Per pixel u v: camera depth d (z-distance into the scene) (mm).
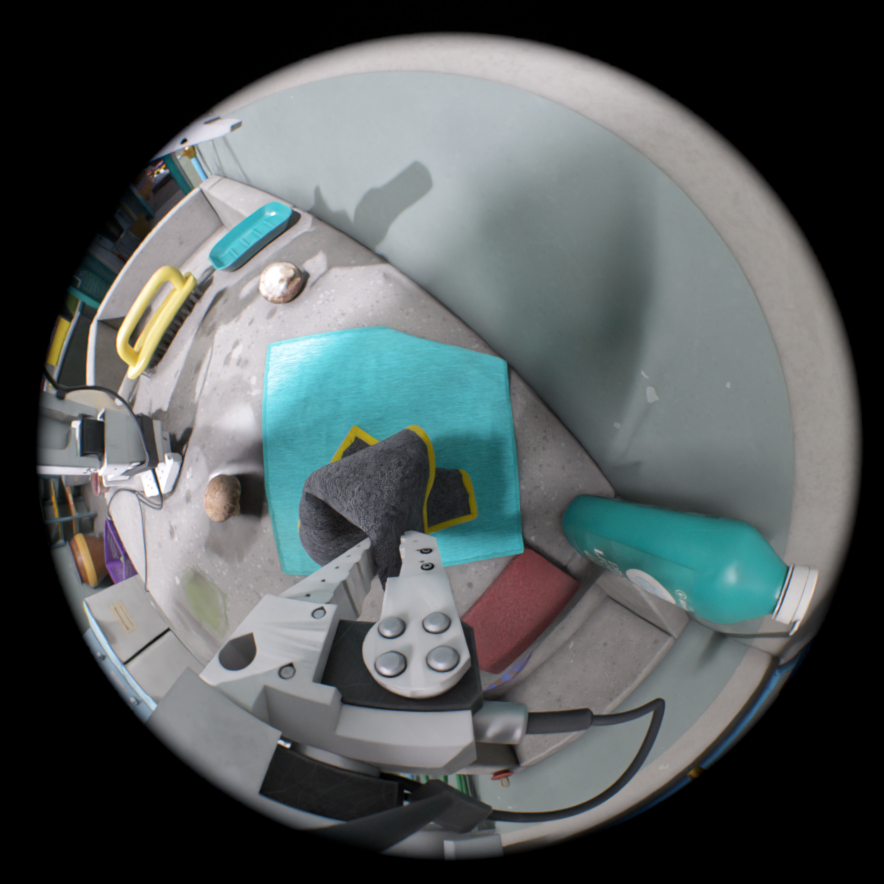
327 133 65
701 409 92
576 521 197
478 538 208
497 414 215
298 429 187
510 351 212
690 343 75
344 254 199
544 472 223
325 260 196
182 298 133
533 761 212
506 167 66
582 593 228
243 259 166
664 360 97
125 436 77
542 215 83
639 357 111
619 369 131
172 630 382
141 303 80
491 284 156
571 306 123
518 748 265
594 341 131
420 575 61
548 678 431
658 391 115
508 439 216
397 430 201
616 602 482
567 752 207
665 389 109
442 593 53
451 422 208
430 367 202
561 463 227
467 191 93
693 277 51
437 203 113
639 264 69
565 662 443
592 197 57
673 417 117
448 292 200
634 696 243
